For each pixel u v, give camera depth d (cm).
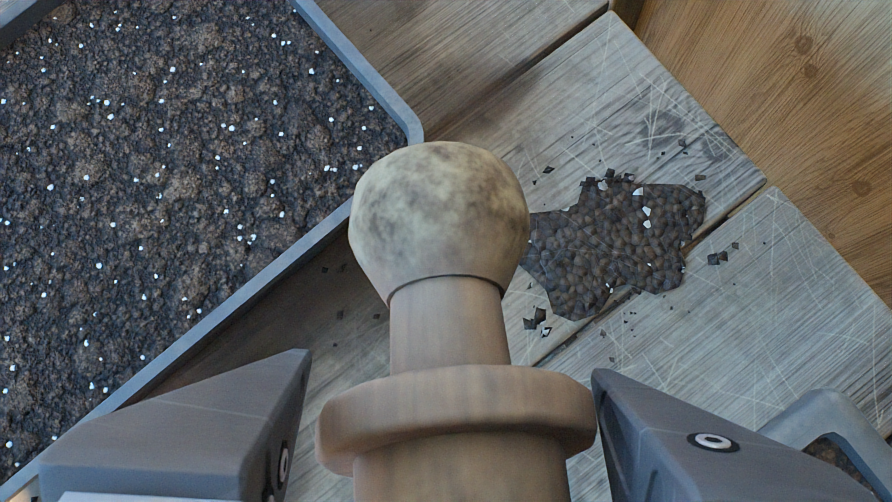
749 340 33.1
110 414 11.1
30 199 32.1
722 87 64.0
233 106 32.4
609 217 34.2
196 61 32.9
